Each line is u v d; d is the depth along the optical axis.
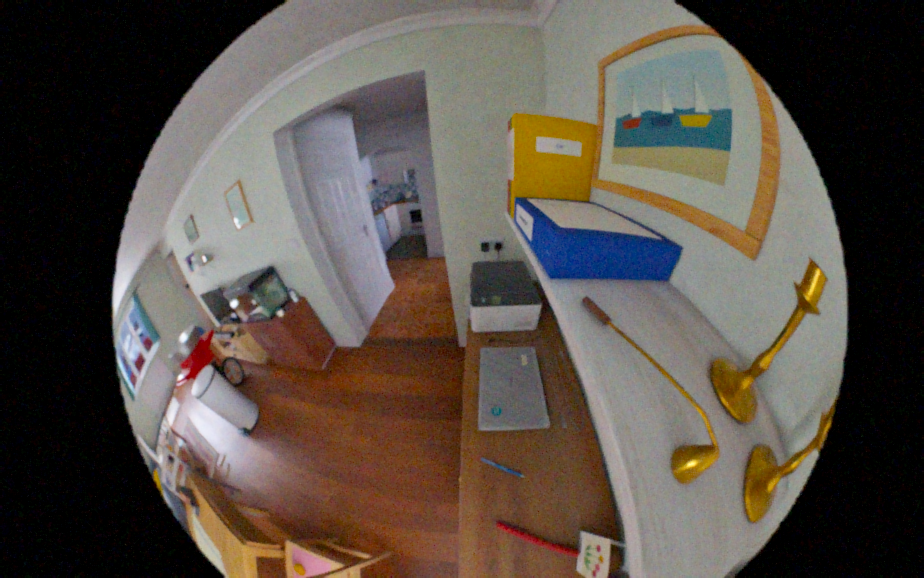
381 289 2.387
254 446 0.886
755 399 0.080
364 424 1.251
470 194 1.007
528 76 0.567
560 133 0.401
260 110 0.393
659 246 0.239
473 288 0.886
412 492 0.914
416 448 1.144
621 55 0.147
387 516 0.774
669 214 0.253
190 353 0.676
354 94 0.598
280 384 1.439
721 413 0.097
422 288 2.678
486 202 1.038
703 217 0.170
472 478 0.448
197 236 0.754
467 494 0.413
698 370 0.140
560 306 0.235
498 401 0.613
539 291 1.127
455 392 1.485
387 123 1.962
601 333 0.196
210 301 1.151
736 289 0.143
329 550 0.485
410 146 2.257
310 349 1.443
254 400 1.234
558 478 0.428
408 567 0.532
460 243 1.206
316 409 1.298
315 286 1.374
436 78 0.574
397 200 4.315
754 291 0.112
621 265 0.266
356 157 1.560
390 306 2.390
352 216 1.687
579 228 0.263
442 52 0.470
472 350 0.813
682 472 0.073
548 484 0.419
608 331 0.198
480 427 0.548
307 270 1.268
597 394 0.145
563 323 0.224
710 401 0.111
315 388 1.457
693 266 0.221
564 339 0.838
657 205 0.261
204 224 0.735
